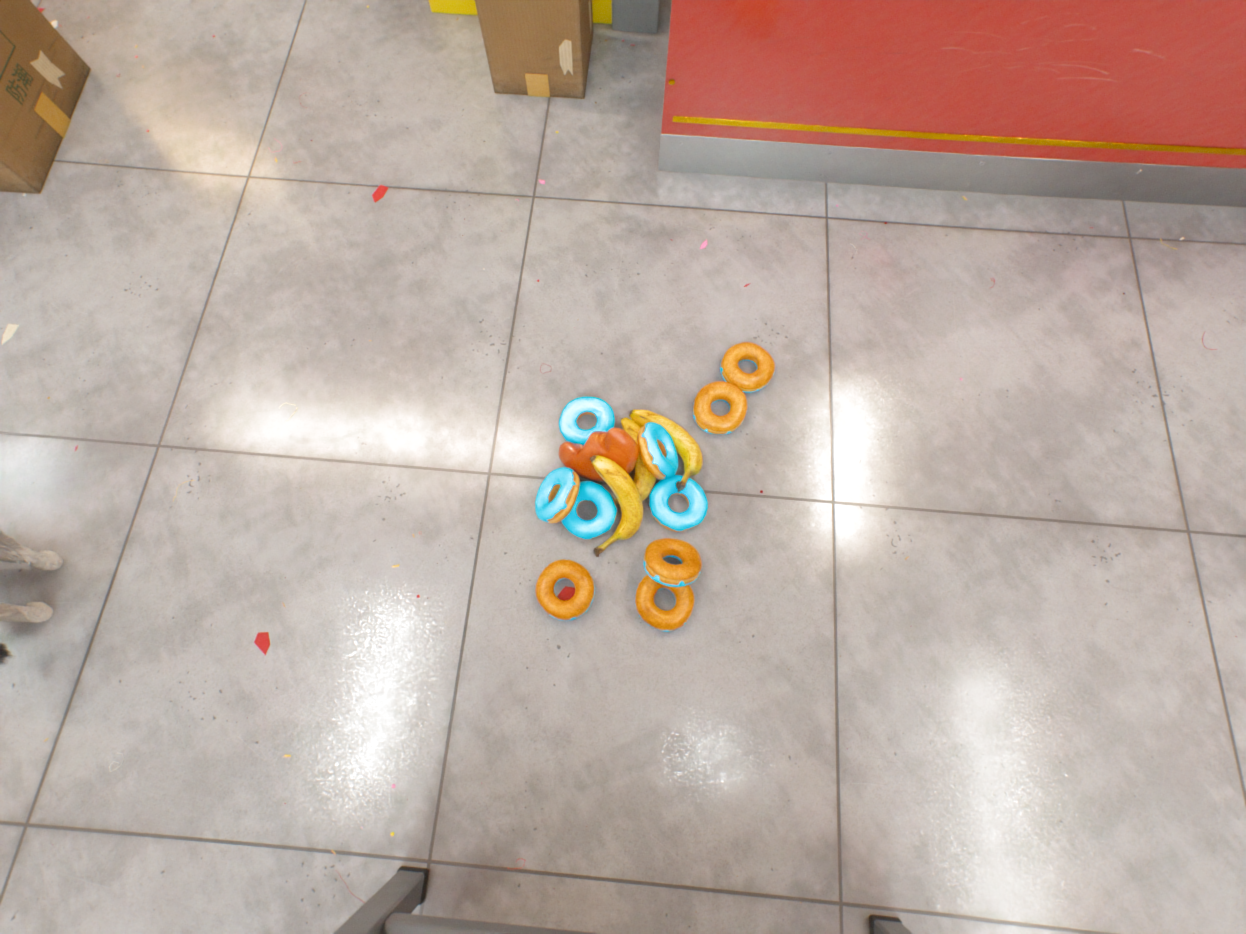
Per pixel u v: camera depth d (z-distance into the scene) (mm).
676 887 868
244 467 1060
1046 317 1149
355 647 968
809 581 1000
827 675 955
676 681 953
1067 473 1055
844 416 1088
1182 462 1061
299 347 1131
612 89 1321
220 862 878
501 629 977
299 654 965
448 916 857
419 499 1042
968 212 1222
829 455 1066
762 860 878
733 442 1073
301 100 1312
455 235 1206
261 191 1240
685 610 953
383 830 890
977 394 1101
